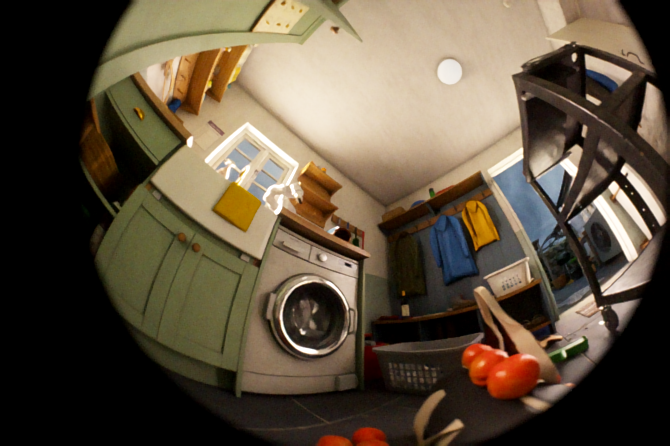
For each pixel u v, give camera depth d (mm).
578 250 352
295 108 1810
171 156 384
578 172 322
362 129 2016
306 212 1558
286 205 1091
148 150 289
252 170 1379
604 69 480
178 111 791
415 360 449
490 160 2029
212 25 269
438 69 1524
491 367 112
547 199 641
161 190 306
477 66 1481
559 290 1647
